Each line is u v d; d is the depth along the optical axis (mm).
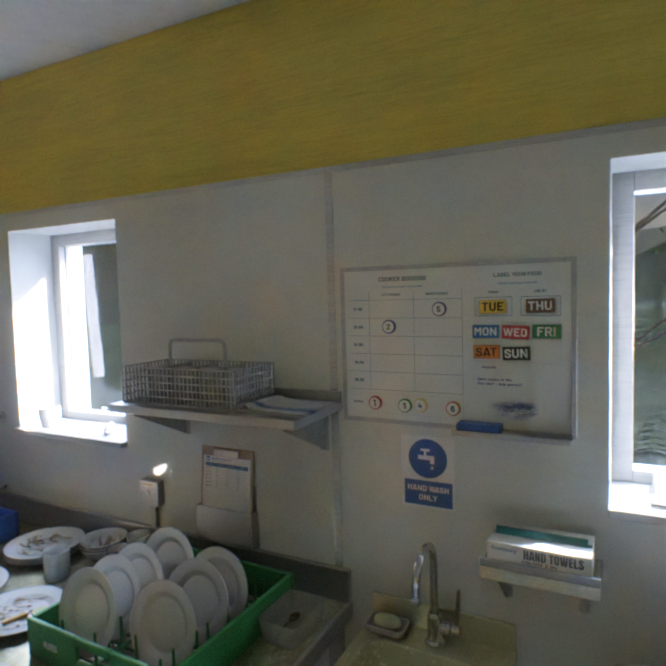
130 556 1621
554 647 1405
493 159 1387
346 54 1550
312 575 1697
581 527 1355
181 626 1360
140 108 1910
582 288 1316
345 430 1632
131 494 2060
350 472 1635
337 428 1642
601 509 1332
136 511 2054
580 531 1357
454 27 1411
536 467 1393
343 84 1561
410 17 1461
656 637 1297
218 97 1758
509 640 1443
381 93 1512
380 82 1511
